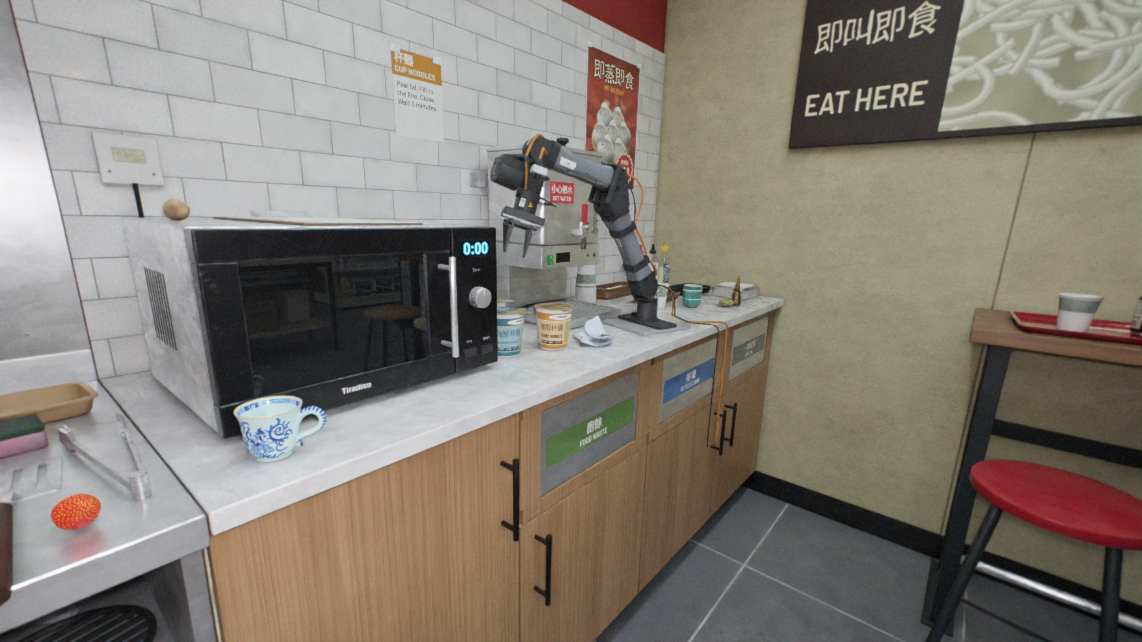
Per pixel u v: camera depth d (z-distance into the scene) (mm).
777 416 2146
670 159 2263
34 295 859
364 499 720
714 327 1532
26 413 723
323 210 1190
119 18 880
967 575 1155
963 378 1712
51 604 459
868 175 1787
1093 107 1404
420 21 1298
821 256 1929
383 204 1303
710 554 1837
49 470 618
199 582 593
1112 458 1466
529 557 1050
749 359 1939
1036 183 1520
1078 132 1450
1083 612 1621
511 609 1033
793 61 1880
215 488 590
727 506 2141
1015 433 1592
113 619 736
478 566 932
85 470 624
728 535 1948
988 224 1604
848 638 1494
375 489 731
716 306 1838
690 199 2233
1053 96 1448
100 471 623
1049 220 1516
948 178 1648
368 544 739
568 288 1952
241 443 700
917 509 1868
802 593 1665
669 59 2188
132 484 558
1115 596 989
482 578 947
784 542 1917
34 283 857
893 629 1532
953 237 1665
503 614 1015
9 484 588
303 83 1113
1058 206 1499
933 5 1580
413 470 778
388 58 1250
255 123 1056
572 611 1223
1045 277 1542
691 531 1758
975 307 1659
